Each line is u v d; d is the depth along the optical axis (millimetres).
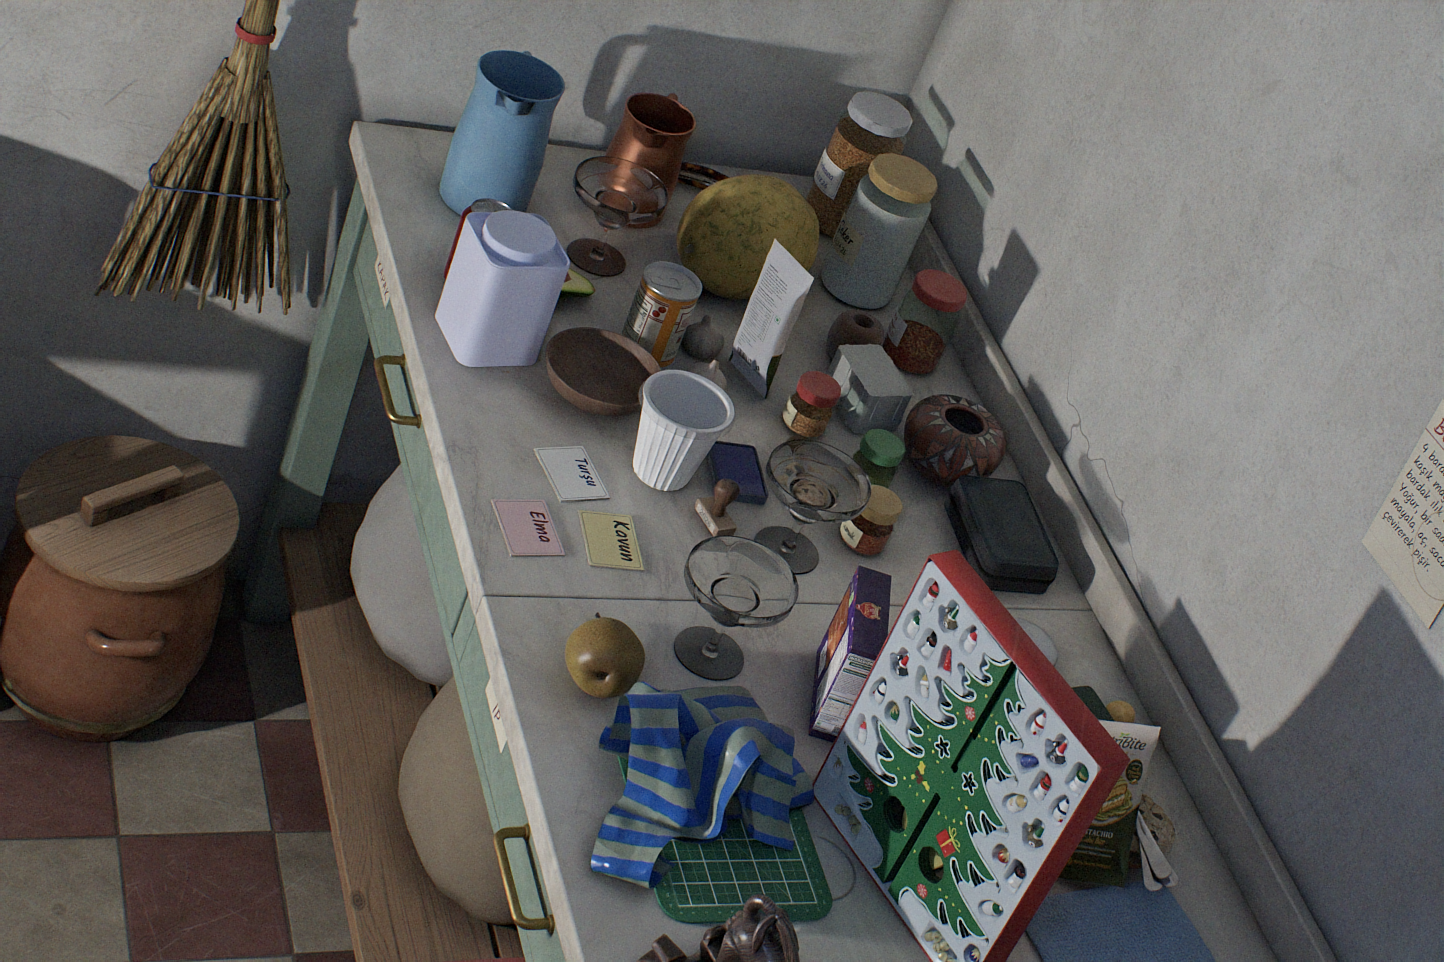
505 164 2748
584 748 2178
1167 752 2488
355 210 2918
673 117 2911
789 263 2648
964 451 2672
